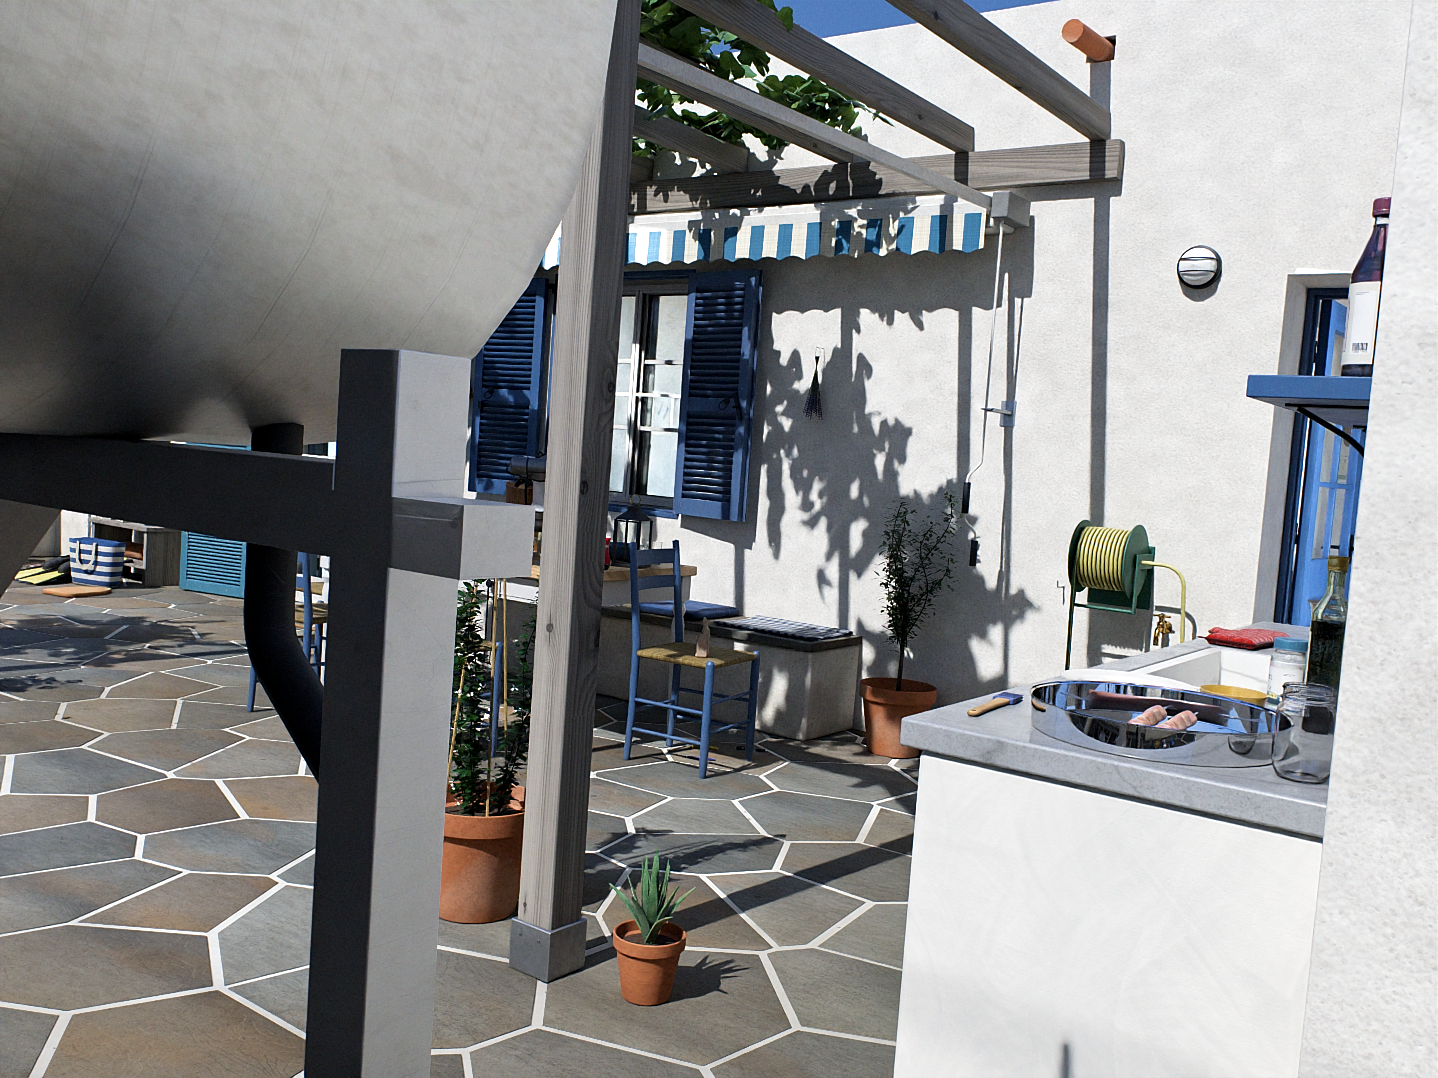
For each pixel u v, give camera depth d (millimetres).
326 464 553
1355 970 1484
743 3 4152
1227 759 1748
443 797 566
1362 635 1475
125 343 559
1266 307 4868
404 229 597
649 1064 2595
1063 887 1798
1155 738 1750
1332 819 1497
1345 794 1488
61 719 5094
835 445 6023
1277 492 5034
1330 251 4731
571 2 613
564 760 2932
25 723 4977
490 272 651
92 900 3243
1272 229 4851
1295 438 5138
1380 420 1461
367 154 557
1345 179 4698
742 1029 2783
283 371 633
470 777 3266
